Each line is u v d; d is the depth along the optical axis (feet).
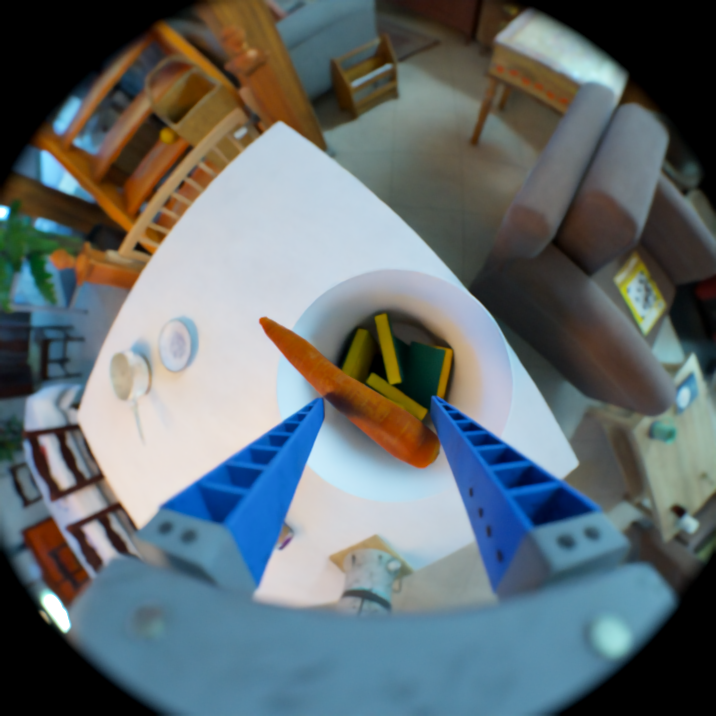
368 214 1.684
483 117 2.709
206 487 0.213
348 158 3.884
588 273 1.774
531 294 1.953
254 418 1.975
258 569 0.192
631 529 3.398
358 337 1.384
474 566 4.145
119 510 3.506
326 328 1.042
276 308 1.861
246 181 1.821
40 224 5.866
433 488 0.821
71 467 2.811
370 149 3.797
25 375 6.225
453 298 0.791
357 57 2.820
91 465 3.524
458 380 1.284
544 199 1.294
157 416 2.207
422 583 4.374
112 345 2.291
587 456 3.589
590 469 3.587
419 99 3.491
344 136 3.843
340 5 1.715
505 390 0.755
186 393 2.093
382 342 1.285
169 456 2.229
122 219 2.729
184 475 2.212
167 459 2.241
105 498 3.394
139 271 2.393
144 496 2.429
